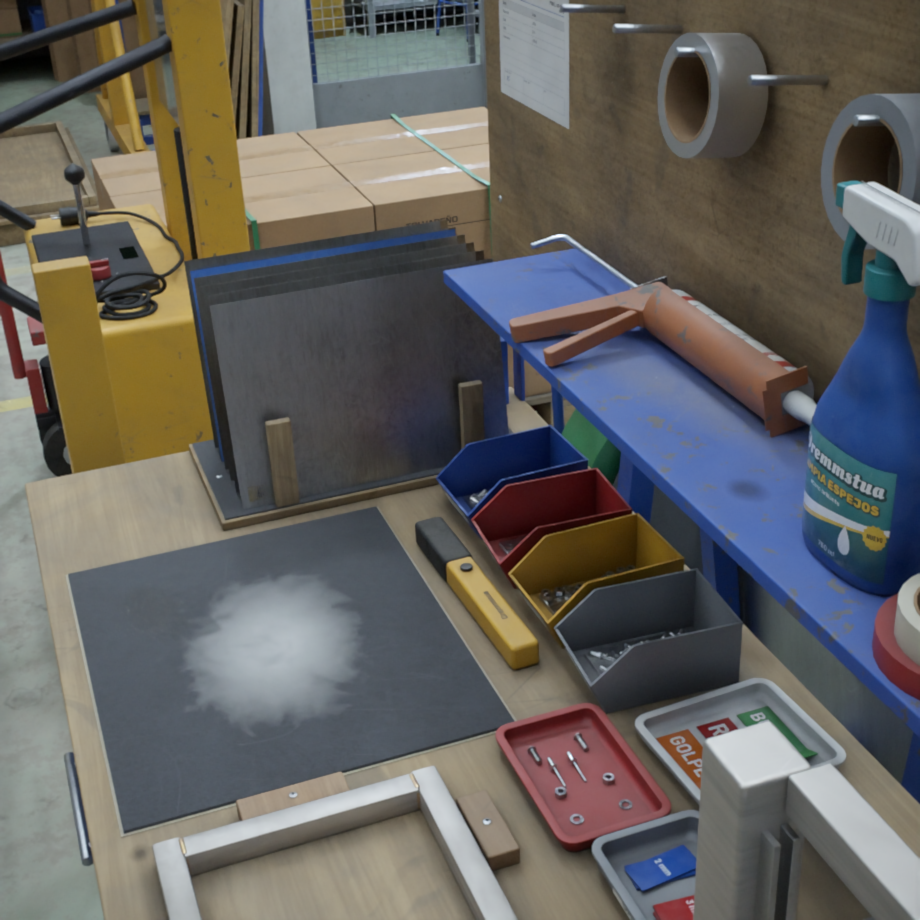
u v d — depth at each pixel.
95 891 2.372
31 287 5.030
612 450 2.505
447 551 1.555
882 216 0.863
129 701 1.381
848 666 0.900
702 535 2.154
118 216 2.936
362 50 8.517
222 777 1.274
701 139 1.169
